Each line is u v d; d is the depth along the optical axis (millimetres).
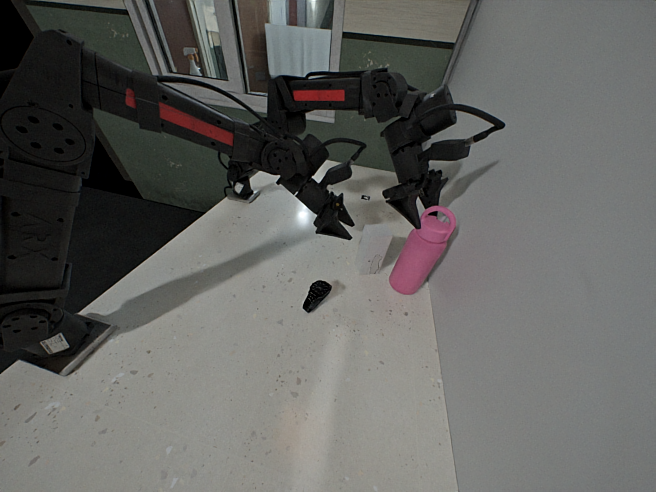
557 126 257
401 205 409
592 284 182
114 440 285
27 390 315
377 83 334
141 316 413
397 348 410
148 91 227
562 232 219
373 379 366
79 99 195
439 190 412
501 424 237
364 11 903
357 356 392
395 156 385
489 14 556
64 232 255
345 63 1031
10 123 180
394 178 1013
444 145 312
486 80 481
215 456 282
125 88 218
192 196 1892
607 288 171
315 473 278
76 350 345
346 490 270
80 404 309
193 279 487
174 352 371
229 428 304
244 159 333
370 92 346
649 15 187
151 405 315
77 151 213
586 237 195
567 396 181
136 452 278
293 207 748
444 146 313
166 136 1545
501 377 252
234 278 499
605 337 165
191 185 1807
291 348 393
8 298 253
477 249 362
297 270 534
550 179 249
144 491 255
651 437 131
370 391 352
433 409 341
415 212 386
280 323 427
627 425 143
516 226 285
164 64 1249
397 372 378
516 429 219
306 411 326
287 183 422
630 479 136
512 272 273
